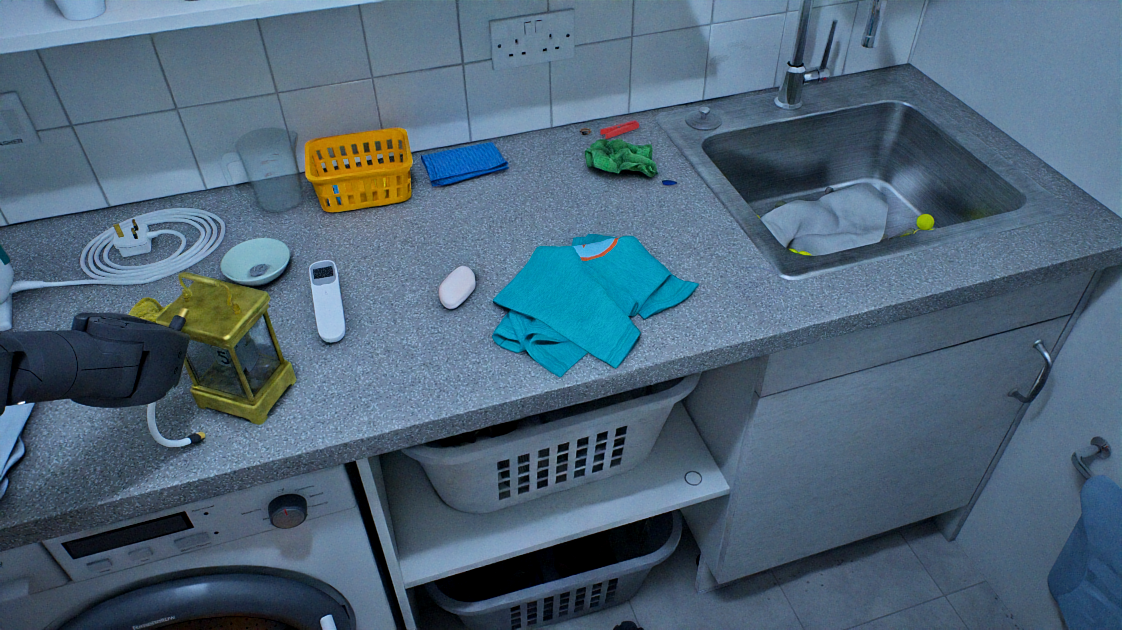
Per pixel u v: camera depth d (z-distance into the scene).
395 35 1.342
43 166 1.303
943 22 1.605
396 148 1.427
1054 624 1.677
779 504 1.550
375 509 1.193
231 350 0.958
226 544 1.144
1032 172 1.421
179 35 1.240
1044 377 1.460
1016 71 1.463
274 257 1.259
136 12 0.986
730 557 1.628
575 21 1.423
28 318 1.186
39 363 0.727
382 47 1.348
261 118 1.363
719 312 1.176
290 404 1.061
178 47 1.251
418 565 1.391
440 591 1.583
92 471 0.989
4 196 1.314
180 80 1.283
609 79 1.518
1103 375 1.428
